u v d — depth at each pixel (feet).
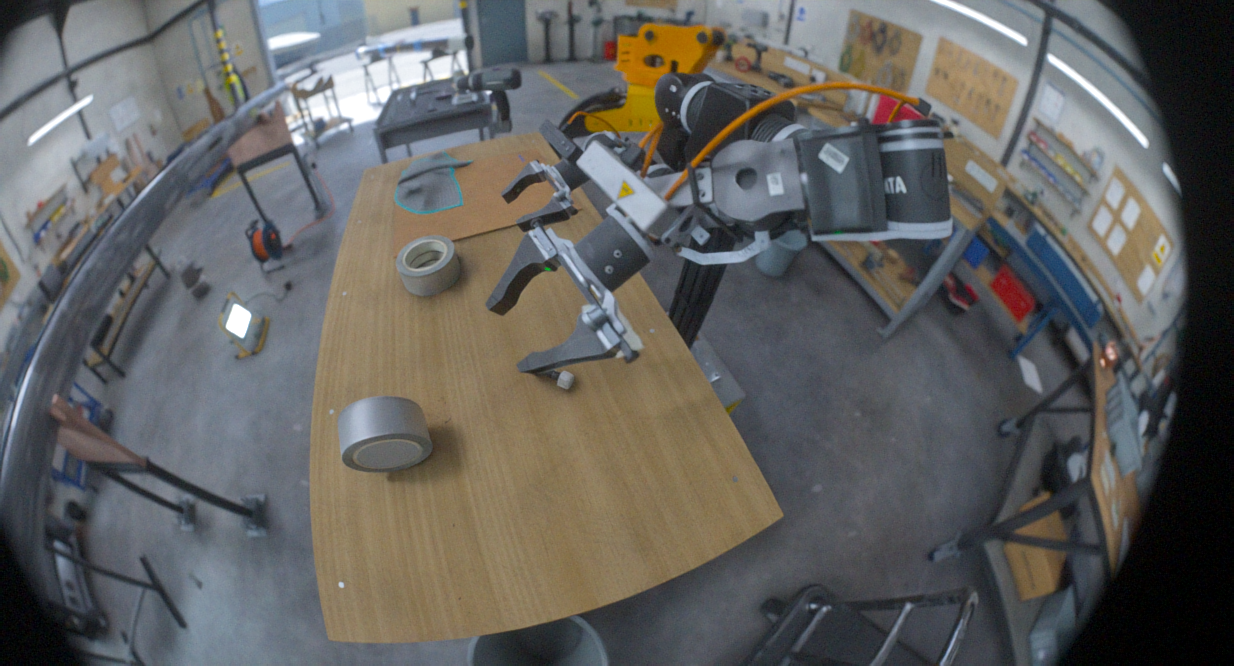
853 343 5.030
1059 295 2.585
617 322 0.953
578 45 20.584
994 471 2.596
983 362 4.243
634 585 0.971
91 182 5.480
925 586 1.904
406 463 1.256
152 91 9.039
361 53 14.486
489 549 1.073
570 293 1.980
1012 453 2.616
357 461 1.092
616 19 19.624
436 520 1.139
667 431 1.412
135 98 7.638
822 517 3.164
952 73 6.887
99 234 3.472
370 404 1.112
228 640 1.437
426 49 12.072
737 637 2.307
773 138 1.250
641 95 6.038
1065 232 3.442
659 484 1.251
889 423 3.889
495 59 19.741
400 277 2.087
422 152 10.325
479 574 0.999
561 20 18.963
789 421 4.198
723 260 0.956
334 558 0.955
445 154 3.266
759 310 5.643
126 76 6.241
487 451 1.360
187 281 5.431
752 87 1.401
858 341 5.050
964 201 3.276
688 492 1.218
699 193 0.816
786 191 0.685
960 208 3.114
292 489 3.416
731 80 7.283
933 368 4.421
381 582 0.924
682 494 1.214
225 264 6.835
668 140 2.034
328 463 1.252
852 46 11.377
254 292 6.069
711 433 1.391
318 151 11.659
